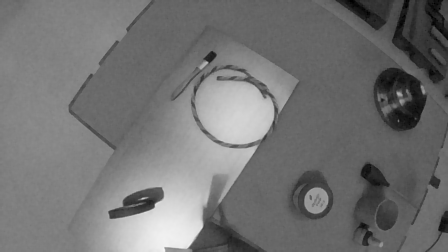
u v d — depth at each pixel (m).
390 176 0.640
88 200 0.630
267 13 0.713
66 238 1.441
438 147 0.650
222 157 0.646
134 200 0.631
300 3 0.720
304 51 0.695
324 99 0.673
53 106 1.573
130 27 0.716
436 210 1.442
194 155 0.647
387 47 1.633
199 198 0.631
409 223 0.617
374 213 0.521
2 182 1.492
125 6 1.682
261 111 0.663
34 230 1.444
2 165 1.512
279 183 0.641
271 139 0.658
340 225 0.622
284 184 0.641
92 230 0.618
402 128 0.638
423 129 0.660
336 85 0.679
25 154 1.524
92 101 0.676
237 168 0.642
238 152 0.648
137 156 0.647
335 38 0.702
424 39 1.494
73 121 1.556
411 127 0.639
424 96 0.573
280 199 0.635
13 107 1.577
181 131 0.656
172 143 0.652
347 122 0.664
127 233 0.618
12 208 1.464
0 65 1.637
